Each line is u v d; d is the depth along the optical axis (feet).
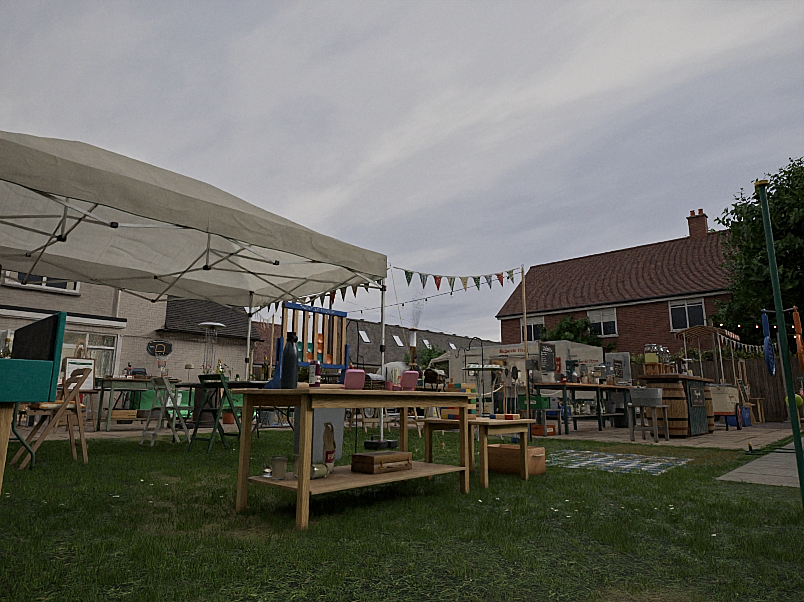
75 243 20.035
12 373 4.809
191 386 20.165
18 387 4.829
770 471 13.420
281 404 9.104
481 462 10.613
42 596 4.687
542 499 9.233
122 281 22.197
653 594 4.838
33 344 5.593
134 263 22.151
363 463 9.070
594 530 7.059
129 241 20.856
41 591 4.807
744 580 5.234
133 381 28.621
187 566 5.550
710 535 6.785
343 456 15.668
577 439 23.367
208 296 24.891
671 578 5.278
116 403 46.108
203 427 31.389
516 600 4.670
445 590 4.903
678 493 10.161
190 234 21.711
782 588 5.017
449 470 9.531
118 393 47.889
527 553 6.107
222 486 10.604
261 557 5.773
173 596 4.652
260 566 5.567
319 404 7.457
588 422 43.430
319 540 6.438
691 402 26.607
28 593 4.735
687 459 15.836
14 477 11.600
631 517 7.775
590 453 17.366
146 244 21.279
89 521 7.302
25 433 25.740
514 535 6.712
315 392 7.265
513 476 11.779
